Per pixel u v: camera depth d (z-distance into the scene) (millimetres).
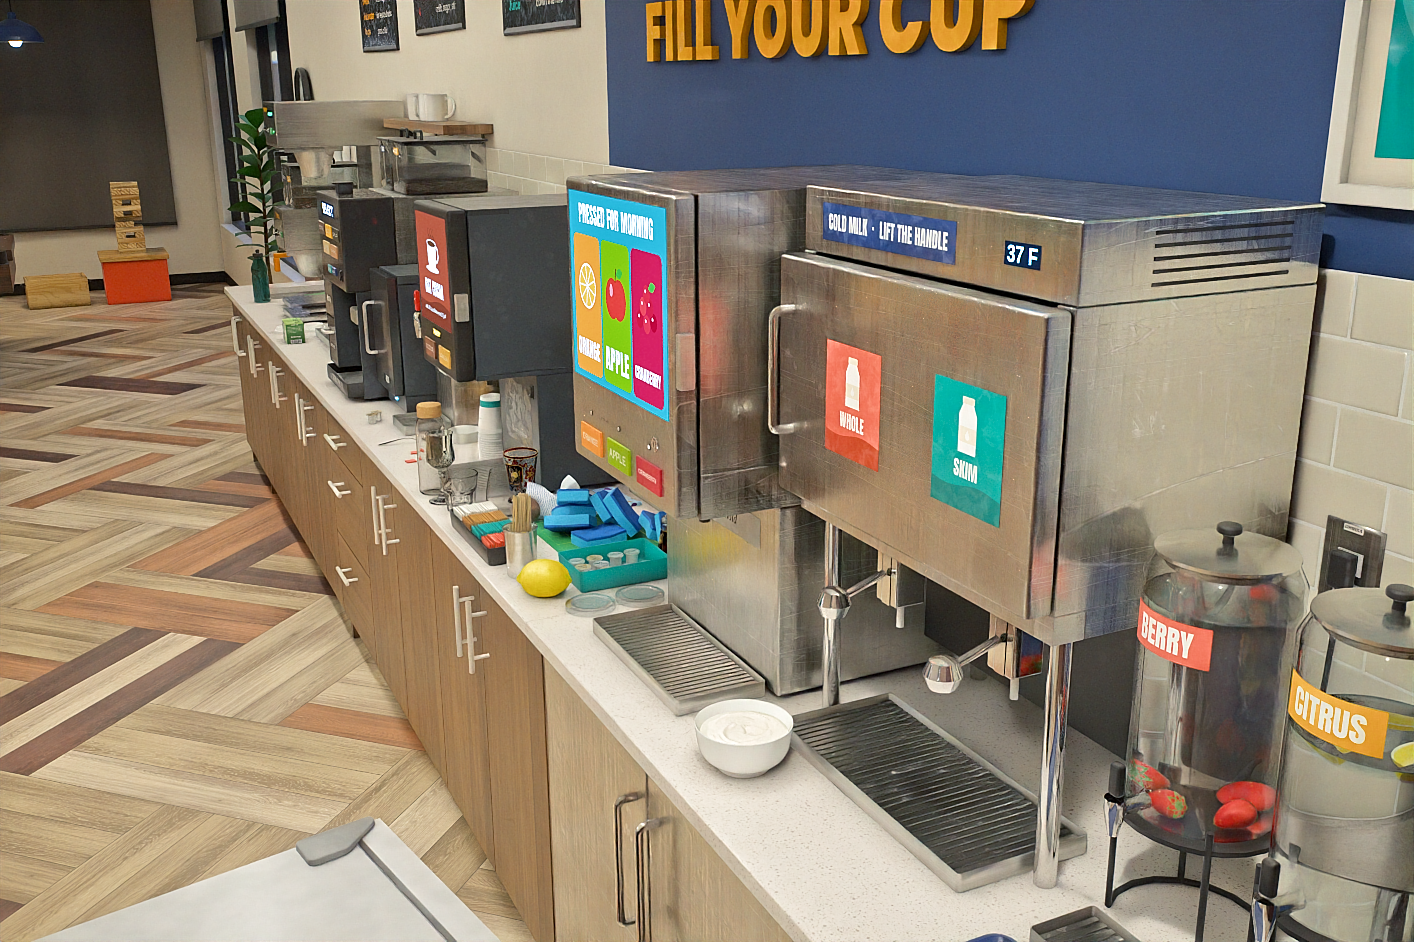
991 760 1893
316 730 3830
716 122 2921
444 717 3238
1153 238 1388
